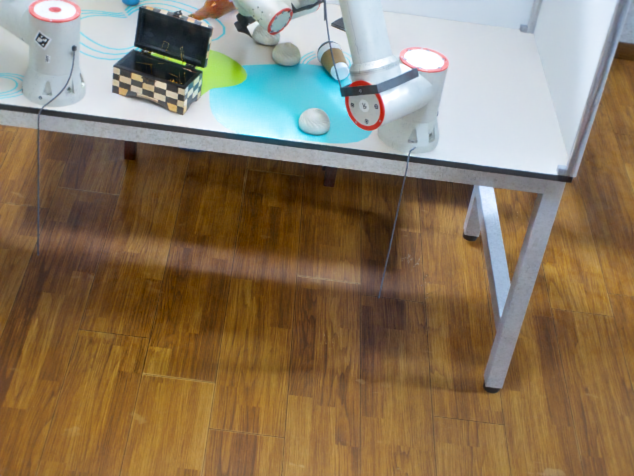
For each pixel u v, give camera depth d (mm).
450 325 3526
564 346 3519
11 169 3861
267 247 3711
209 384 3191
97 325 3318
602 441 3219
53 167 3902
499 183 2912
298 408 3163
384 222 3905
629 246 3985
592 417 3289
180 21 2880
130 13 3256
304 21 3360
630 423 3291
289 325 3428
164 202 3829
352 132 2911
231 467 2966
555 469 3111
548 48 3292
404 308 3561
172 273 3545
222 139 2858
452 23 3479
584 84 2887
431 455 3091
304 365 3301
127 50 3088
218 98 2955
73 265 3513
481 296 3658
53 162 3924
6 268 3461
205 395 3155
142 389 3142
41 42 2744
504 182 2910
